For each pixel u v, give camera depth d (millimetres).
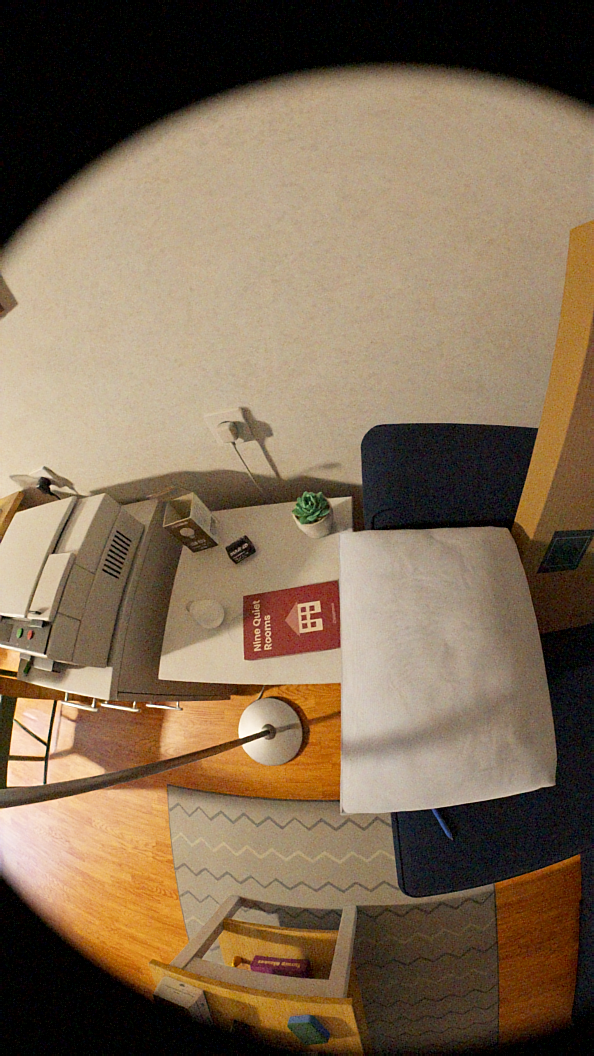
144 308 239
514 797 453
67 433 365
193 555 568
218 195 145
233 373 380
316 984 250
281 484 660
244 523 608
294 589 517
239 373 383
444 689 249
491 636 270
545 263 249
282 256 236
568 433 274
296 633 480
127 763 728
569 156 108
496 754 228
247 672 463
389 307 322
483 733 233
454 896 590
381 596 306
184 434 468
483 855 392
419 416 519
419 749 231
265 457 571
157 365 326
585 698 540
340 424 520
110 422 386
